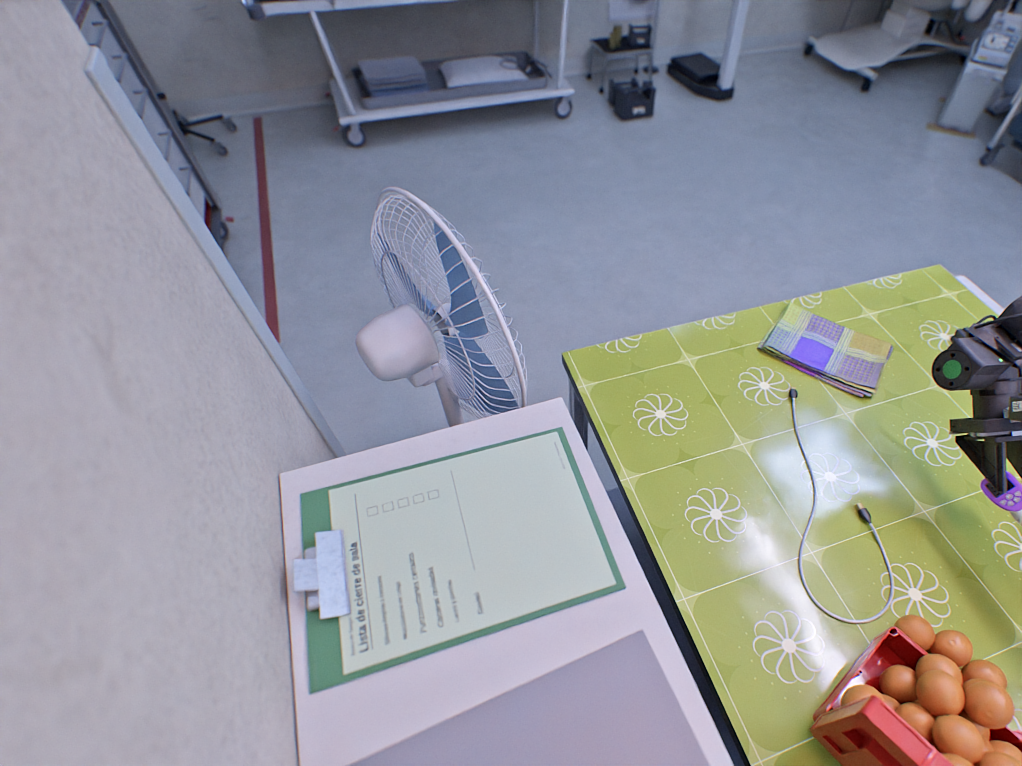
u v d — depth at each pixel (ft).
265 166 9.877
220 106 10.835
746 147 10.976
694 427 3.249
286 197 9.323
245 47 10.302
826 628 2.569
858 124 11.772
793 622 2.580
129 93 6.310
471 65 10.645
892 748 1.740
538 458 2.183
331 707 1.641
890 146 11.230
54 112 1.328
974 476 3.115
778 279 8.492
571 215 9.320
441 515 2.018
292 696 1.658
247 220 8.890
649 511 2.903
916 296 4.057
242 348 2.152
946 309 3.981
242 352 2.138
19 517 0.873
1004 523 2.940
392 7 10.650
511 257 8.571
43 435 0.977
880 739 1.767
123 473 1.171
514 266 8.440
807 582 2.700
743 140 11.147
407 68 10.225
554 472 2.147
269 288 7.923
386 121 11.062
